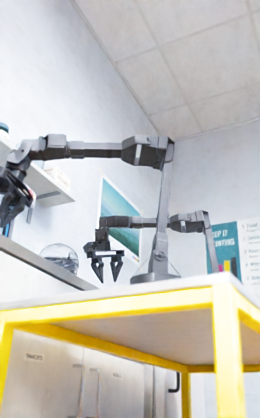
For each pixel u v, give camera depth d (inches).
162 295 24.55
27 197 40.99
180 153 139.63
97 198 92.49
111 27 102.73
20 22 76.46
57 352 38.93
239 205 121.66
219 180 128.30
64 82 87.57
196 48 107.43
